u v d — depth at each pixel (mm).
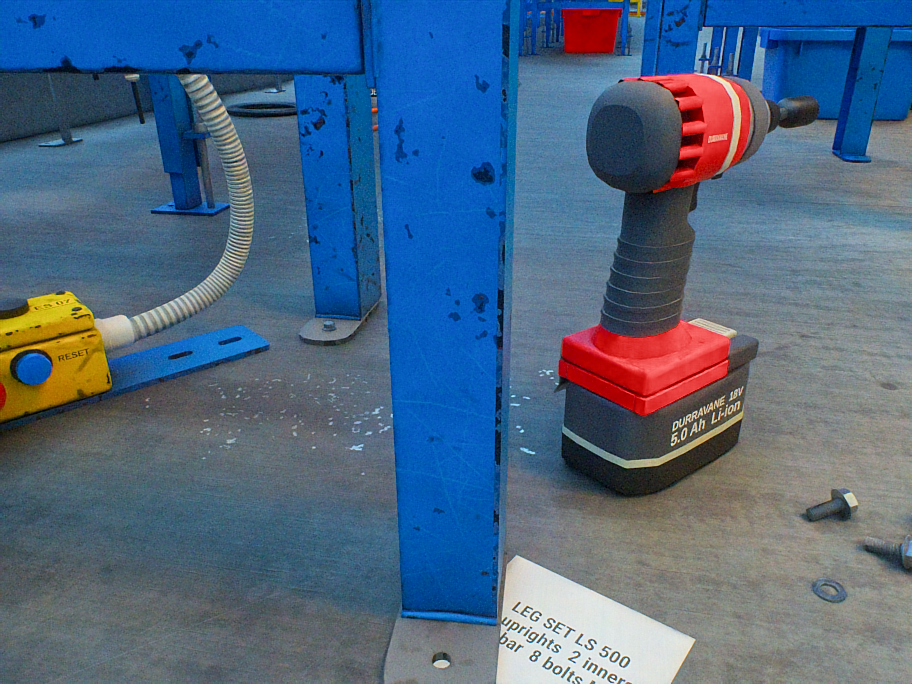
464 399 301
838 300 745
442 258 277
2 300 533
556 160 1440
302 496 449
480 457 312
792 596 371
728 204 1111
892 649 340
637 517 429
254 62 257
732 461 481
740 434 512
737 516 429
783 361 617
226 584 380
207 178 1064
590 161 393
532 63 4008
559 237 955
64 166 1408
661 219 398
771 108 439
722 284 790
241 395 567
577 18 4824
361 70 255
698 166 382
